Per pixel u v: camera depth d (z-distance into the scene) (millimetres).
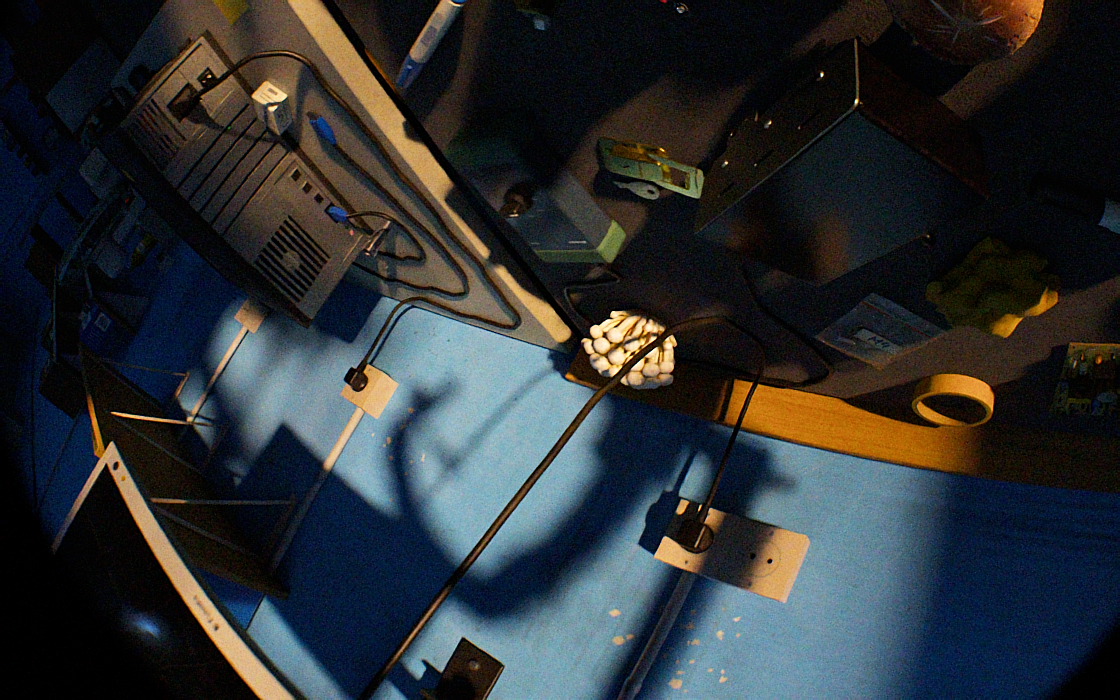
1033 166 261
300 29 447
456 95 464
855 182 264
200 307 1462
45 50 2905
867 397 567
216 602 261
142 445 804
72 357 1407
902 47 254
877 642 421
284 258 667
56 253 2773
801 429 598
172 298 1624
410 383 913
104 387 896
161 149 523
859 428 569
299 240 681
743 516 581
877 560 483
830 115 239
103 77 3495
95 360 991
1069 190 245
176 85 512
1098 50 189
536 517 673
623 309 654
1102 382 331
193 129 540
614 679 494
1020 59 220
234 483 908
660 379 603
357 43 1299
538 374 828
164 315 1572
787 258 345
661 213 470
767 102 328
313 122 563
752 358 610
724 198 325
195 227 561
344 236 745
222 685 210
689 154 397
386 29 430
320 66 484
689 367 712
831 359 536
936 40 217
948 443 510
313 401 977
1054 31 198
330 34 461
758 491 594
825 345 520
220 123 568
